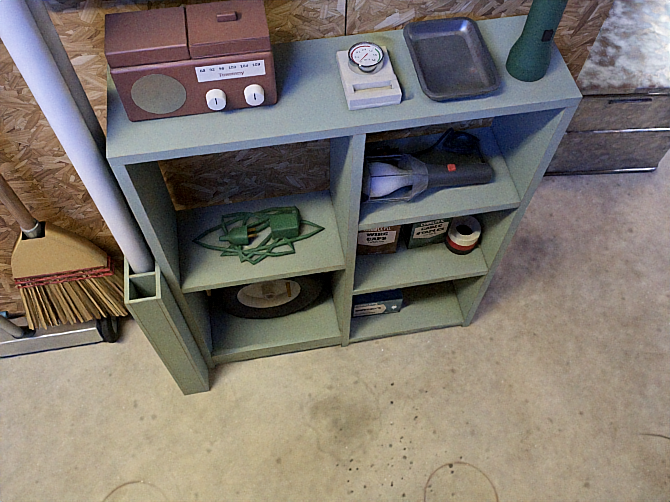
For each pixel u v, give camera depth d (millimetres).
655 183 1784
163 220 1051
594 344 1531
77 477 1360
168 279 1088
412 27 900
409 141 1140
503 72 882
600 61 1537
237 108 835
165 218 1075
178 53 745
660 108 1575
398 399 1455
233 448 1394
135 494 1343
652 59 1542
